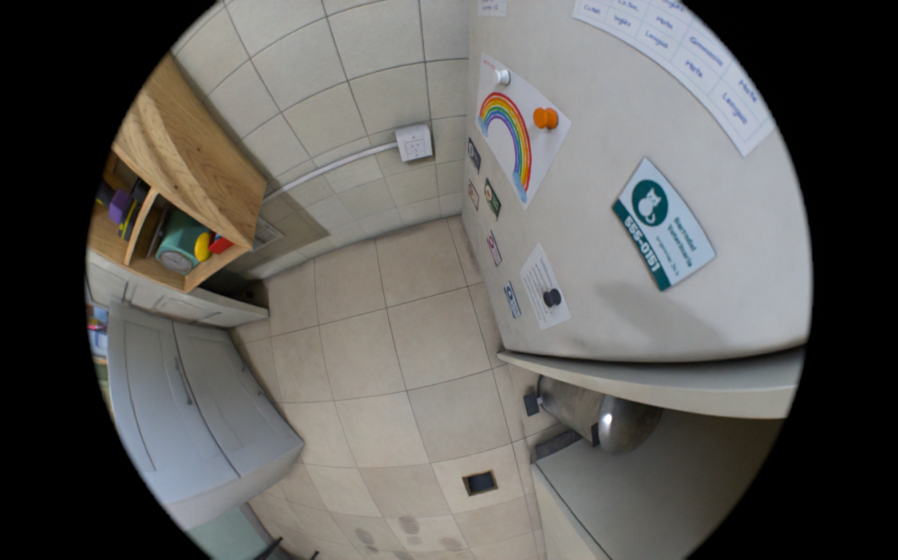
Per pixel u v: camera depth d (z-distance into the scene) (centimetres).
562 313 23.3
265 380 63.6
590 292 17.2
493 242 43.6
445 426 60.4
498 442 58.0
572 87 9.5
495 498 50.1
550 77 10.8
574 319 20.9
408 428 60.3
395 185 57.5
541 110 12.8
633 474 20.7
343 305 72.9
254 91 15.1
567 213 17.6
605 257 14.1
